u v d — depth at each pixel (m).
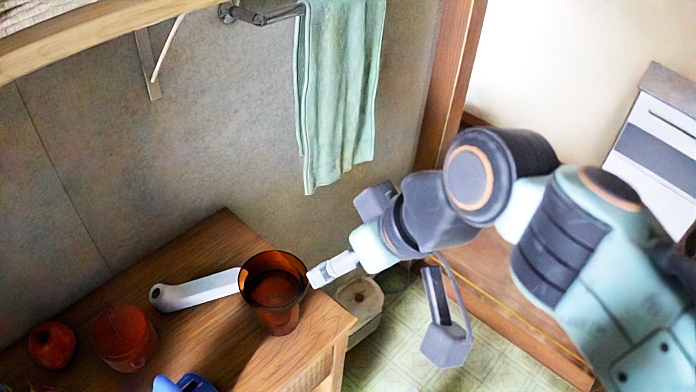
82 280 0.594
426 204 0.226
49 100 0.422
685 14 1.301
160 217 0.662
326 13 0.574
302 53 0.622
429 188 0.222
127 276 0.641
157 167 0.606
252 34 0.605
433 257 1.711
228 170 0.730
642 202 0.137
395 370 1.351
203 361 0.546
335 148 0.772
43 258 0.518
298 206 0.964
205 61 0.569
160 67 0.478
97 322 0.517
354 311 1.248
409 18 0.887
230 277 0.629
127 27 0.247
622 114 1.755
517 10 1.885
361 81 0.709
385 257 0.271
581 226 0.136
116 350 0.490
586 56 1.750
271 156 0.799
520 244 0.169
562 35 1.785
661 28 1.413
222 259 0.678
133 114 0.526
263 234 0.918
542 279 0.154
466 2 0.912
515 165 0.169
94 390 0.496
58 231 0.520
